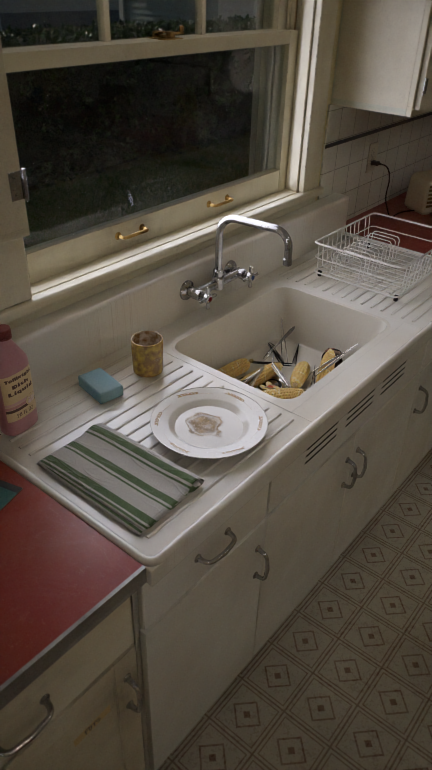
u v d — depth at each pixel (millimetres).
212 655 1518
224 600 1446
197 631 1391
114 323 1608
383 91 2018
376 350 1696
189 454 1274
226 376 1566
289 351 2038
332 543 1967
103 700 1183
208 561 1238
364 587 2137
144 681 1304
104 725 1226
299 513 1623
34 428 1367
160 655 1287
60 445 1323
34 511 1154
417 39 1888
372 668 1889
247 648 1704
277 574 1668
